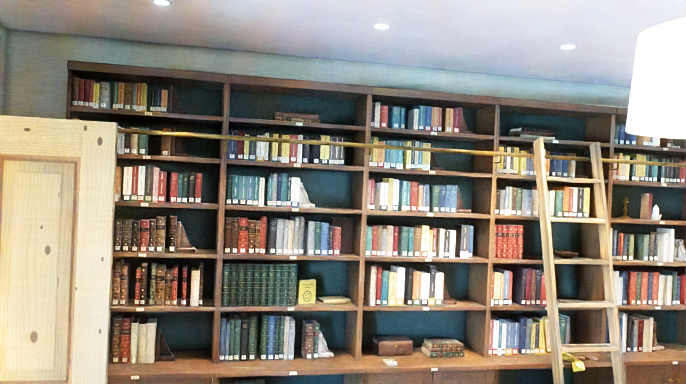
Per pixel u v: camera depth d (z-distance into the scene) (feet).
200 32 11.133
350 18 9.784
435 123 12.668
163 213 12.201
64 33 11.682
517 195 13.147
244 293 11.839
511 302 13.512
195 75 11.319
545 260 12.137
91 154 6.618
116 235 11.259
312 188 12.895
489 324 12.898
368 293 12.530
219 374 11.059
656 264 13.850
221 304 11.737
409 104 13.291
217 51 12.431
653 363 13.203
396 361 12.268
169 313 12.260
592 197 14.021
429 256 12.687
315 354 12.164
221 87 12.086
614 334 12.056
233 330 11.790
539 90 14.136
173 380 10.936
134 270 12.091
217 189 12.439
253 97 12.576
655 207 14.353
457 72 13.656
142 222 11.360
